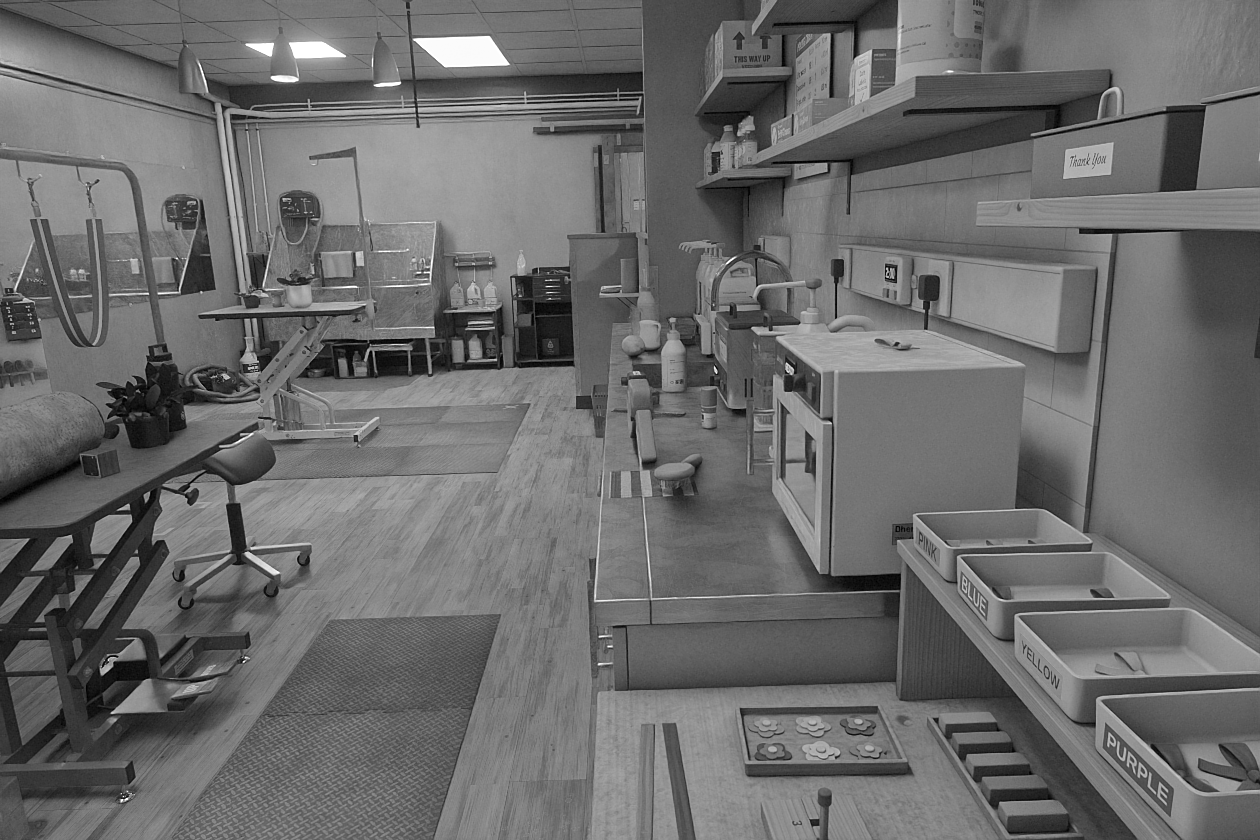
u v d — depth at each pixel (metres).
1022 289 1.066
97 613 3.138
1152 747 0.580
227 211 7.824
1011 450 1.010
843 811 0.804
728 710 1.011
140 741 2.334
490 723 2.363
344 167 8.097
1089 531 1.021
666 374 2.266
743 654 1.061
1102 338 0.969
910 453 1.010
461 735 2.302
